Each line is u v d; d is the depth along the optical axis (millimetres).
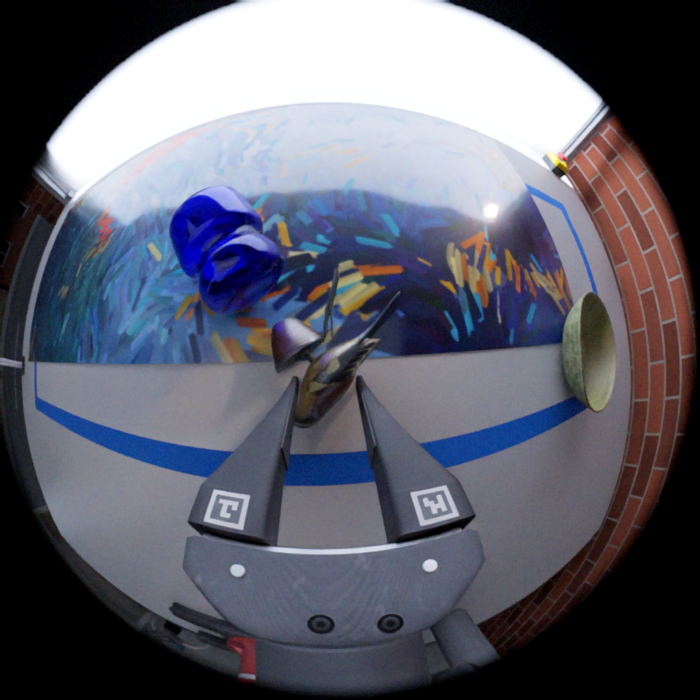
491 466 200
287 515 182
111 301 203
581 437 210
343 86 298
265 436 119
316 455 195
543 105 164
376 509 188
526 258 246
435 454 200
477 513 189
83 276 204
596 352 207
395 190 246
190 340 203
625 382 238
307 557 54
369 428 133
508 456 202
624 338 258
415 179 253
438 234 238
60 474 130
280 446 115
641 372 225
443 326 220
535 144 332
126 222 224
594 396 184
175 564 147
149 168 247
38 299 182
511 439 206
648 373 191
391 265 227
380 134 271
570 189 333
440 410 208
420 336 217
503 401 212
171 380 196
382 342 214
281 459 111
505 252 244
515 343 223
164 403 192
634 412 232
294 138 259
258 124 268
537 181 301
